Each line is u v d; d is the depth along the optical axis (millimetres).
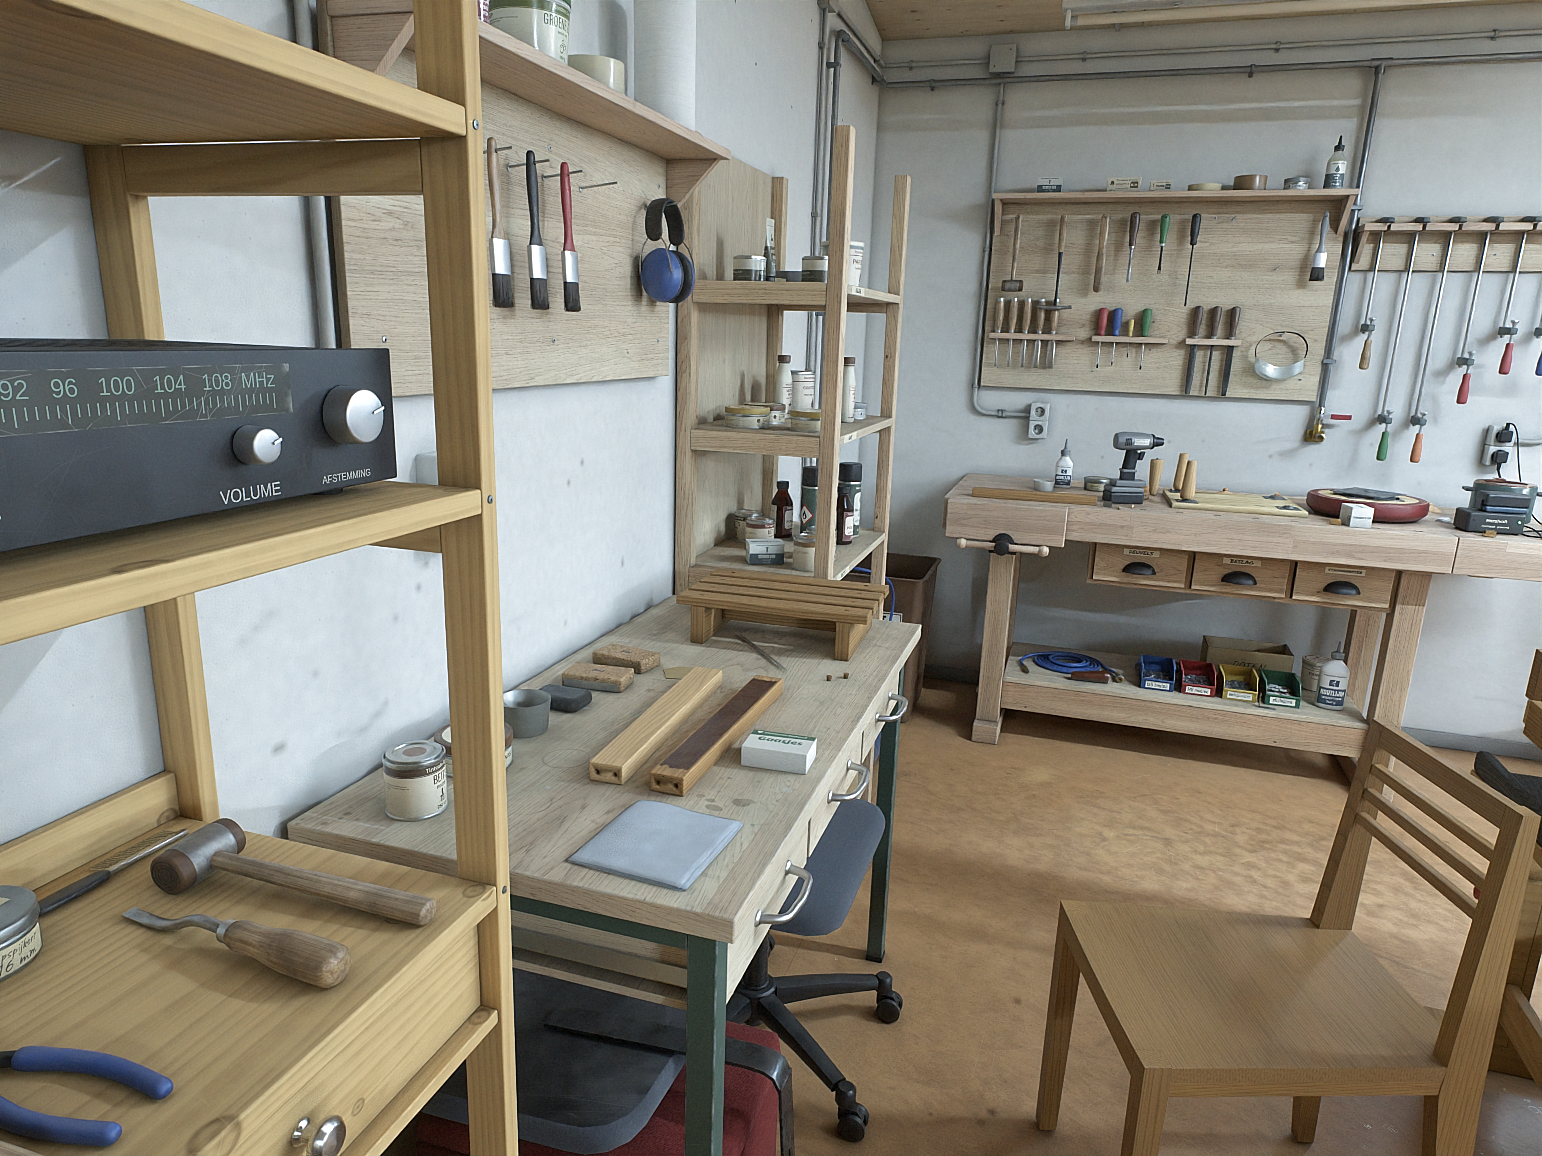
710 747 1397
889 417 2716
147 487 609
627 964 1181
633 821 1224
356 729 1330
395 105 701
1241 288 3488
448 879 951
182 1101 676
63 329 900
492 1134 1020
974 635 4095
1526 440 3340
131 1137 646
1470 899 1370
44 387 543
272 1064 711
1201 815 3053
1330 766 3445
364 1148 811
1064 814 3028
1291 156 3380
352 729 1322
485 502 857
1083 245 3612
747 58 2421
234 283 1069
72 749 951
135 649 1003
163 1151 636
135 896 909
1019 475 3894
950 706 3879
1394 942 2435
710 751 1386
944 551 4055
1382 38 3215
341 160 820
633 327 1920
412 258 1291
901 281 2628
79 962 815
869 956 2287
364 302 1216
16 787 904
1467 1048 1356
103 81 638
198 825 1037
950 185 3733
